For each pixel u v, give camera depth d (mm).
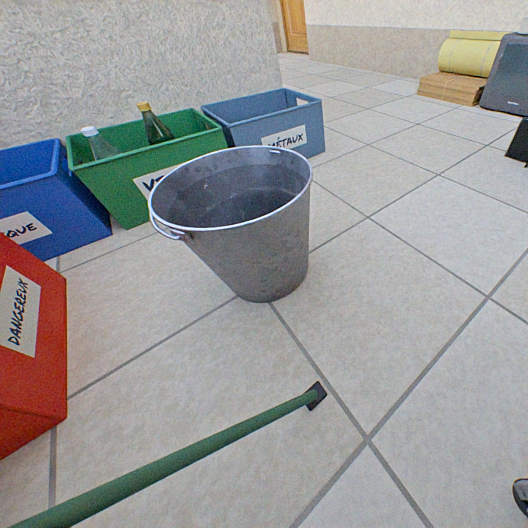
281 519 328
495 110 1479
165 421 410
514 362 459
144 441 392
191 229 345
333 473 358
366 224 757
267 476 358
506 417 399
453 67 1681
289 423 403
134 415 417
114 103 826
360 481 351
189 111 954
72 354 496
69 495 350
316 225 762
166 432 399
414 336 500
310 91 1944
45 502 346
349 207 823
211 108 998
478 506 330
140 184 731
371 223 760
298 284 586
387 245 689
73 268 664
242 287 501
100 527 328
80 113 788
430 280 599
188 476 361
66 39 697
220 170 551
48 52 689
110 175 675
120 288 611
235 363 473
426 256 655
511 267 620
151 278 631
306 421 404
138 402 431
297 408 375
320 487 348
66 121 778
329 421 403
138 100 860
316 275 621
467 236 705
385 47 2216
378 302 559
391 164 1031
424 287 585
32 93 708
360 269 630
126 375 464
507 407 409
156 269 652
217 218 582
